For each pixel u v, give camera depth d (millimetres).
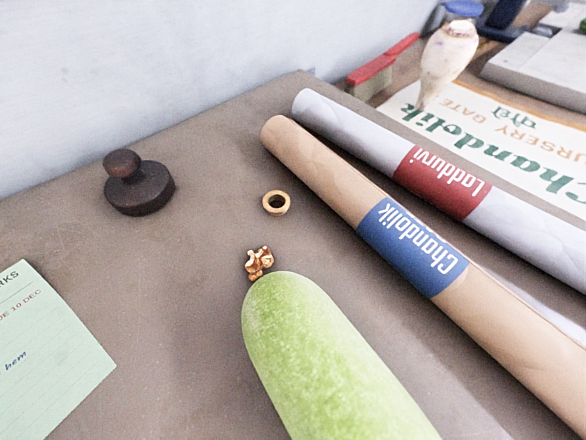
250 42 389
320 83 440
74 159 321
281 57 449
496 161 450
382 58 540
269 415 179
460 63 427
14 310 214
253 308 163
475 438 175
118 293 225
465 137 486
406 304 225
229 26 352
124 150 249
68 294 224
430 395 187
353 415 118
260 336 148
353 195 240
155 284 231
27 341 202
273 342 142
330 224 272
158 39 303
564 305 229
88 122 306
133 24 279
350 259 249
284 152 288
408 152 274
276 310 152
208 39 343
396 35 675
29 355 197
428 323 216
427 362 200
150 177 270
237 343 204
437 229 272
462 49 411
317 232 266
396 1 583
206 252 250
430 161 265
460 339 210
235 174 311
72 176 303
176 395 184
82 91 285
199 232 263
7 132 266
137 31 285
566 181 424
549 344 168
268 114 384
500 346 179
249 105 397
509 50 629
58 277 232
